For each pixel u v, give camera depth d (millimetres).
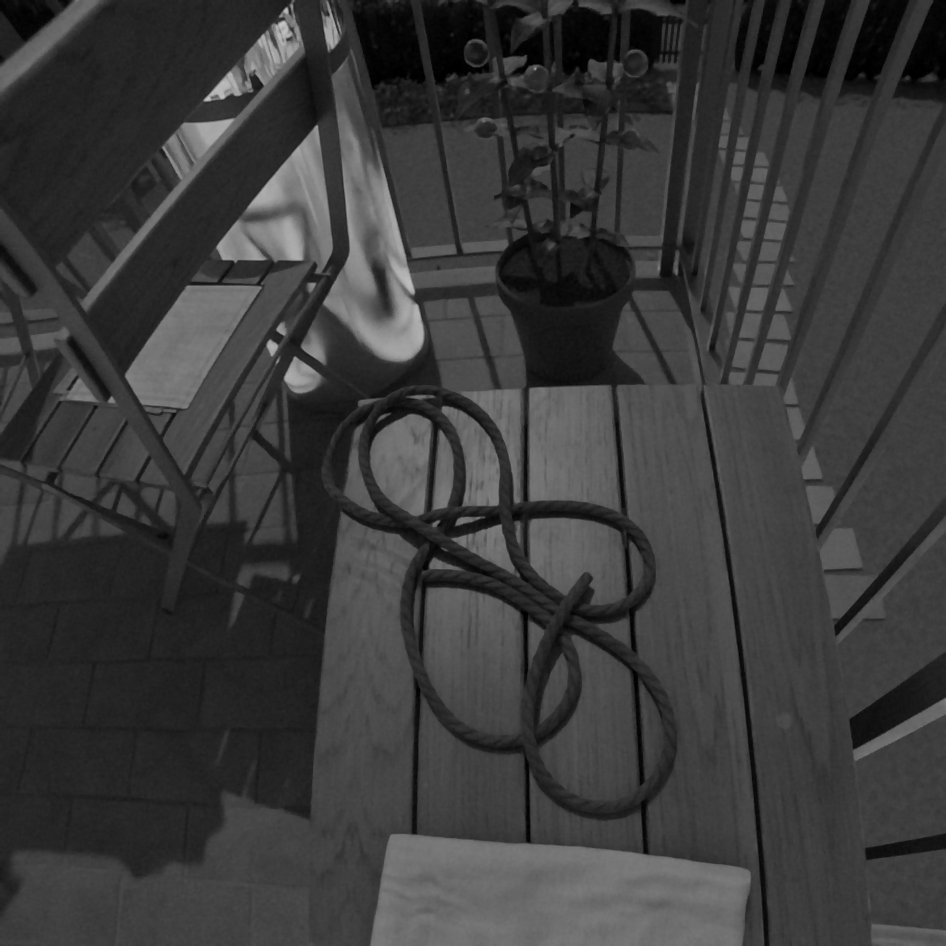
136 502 1142
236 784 946
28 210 313
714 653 483
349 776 454
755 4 669
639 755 822
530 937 402
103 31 329
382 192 896
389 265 997
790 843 433
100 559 1098
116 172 359
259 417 1076
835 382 603
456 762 457
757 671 478
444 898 410
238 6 415
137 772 951
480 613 498
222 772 952
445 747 461
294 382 1149
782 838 434
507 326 1270
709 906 402
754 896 420
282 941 861
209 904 878
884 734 519
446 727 467
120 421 648
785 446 550
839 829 435
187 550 723
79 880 884
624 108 968
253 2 427
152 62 361
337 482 1139
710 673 478
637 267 1340
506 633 492
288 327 993
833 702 468
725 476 539
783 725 463
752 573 506
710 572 507
